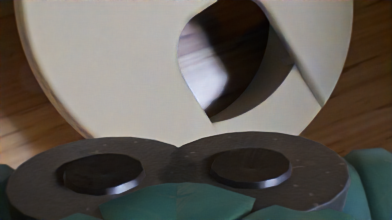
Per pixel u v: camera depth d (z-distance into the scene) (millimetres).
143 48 196
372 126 241
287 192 74
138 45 195
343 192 75
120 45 194
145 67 196
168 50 197
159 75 197
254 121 206
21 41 191
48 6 190
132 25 195
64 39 190
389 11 244
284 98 209
